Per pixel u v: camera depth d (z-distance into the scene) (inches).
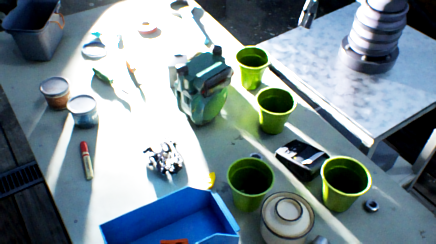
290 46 63.89
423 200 84.15
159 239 39.76
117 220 35.99
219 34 63.24
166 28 63.93
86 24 63.94
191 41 61.84
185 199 39.21
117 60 58.29
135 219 37.26
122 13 66.33
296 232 36.96
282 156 45.68
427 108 56.32
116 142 48.05
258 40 119.87
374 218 42.16
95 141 48.08
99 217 41.42
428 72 60.16
